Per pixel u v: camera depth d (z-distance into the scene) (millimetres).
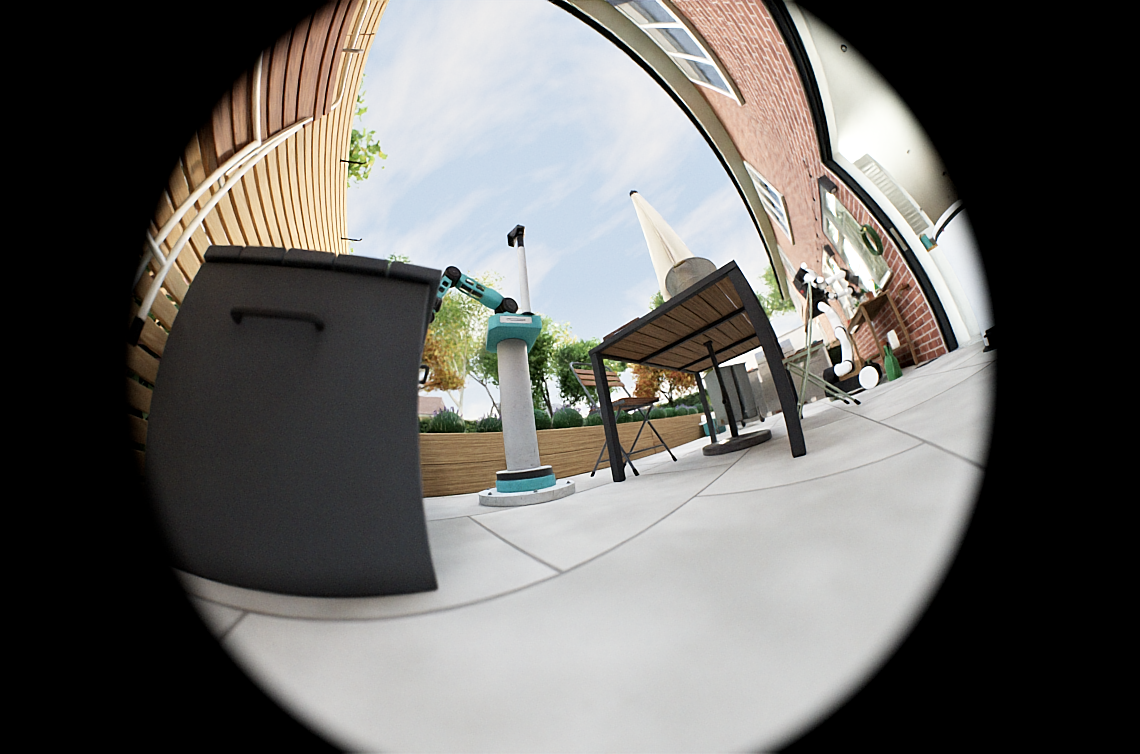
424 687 70
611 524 506
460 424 1663
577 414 2285
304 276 259
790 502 286
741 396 2744
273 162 223
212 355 128
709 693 51
